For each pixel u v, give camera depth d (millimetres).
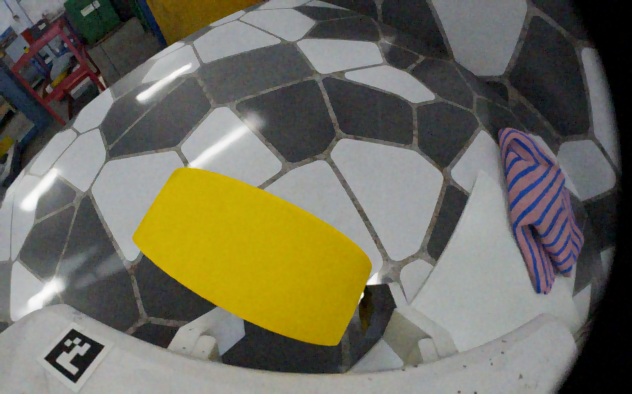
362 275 73
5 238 249
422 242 141
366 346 118
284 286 59
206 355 55
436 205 150
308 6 357
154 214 81
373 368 106
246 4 1117
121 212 214
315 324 59
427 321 52
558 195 80
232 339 76
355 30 288
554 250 63
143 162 239
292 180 191
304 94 236
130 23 2997
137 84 329
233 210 67
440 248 134
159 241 70
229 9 1088
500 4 92
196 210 70
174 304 161
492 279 101
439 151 170
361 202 169
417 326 52
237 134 228
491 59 160
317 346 127
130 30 2742
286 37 304
